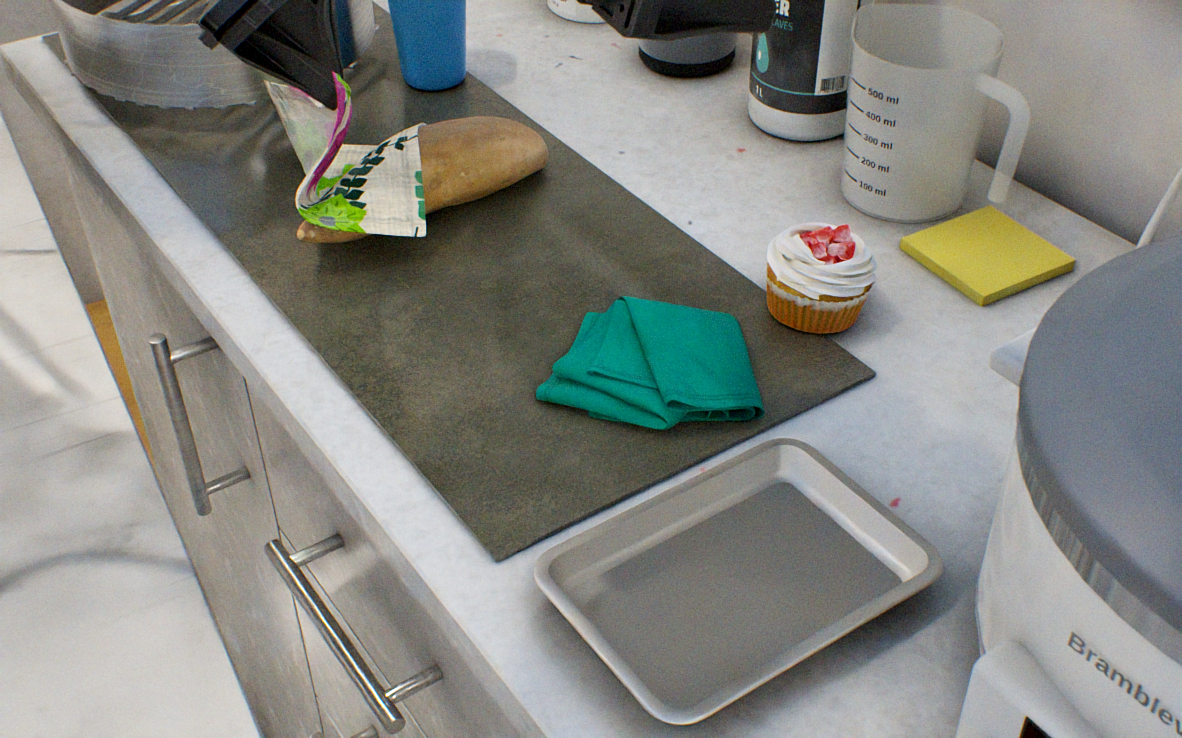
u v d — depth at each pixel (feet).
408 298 2.766
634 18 1.703
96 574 2.032
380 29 3.743
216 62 3.186
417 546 2.243
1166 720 1.526
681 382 2.430
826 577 2.170
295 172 3.157
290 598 3.553
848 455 2.400
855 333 2.674
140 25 3.129
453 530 2.270
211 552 4.377
